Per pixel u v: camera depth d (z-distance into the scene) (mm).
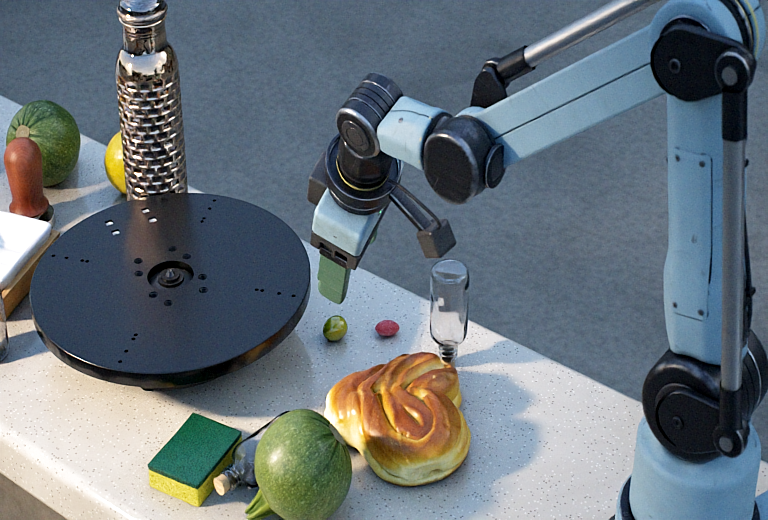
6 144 1747
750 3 993
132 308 1463
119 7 1551
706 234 1039
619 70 1076
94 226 1579
